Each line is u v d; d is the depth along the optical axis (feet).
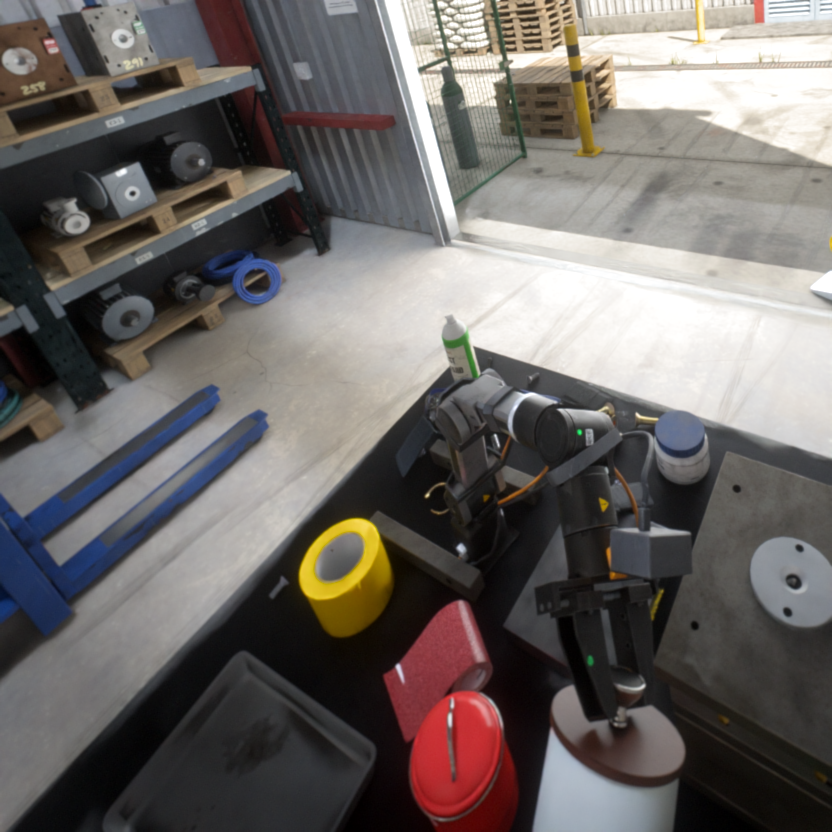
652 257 11.115
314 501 7.273
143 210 10.359
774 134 15.659
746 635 2.094
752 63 22.410
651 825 1.396
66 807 2.579
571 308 10.061
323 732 2.673
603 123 18.831
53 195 10.698
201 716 2.763
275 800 2.482
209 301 11.387
